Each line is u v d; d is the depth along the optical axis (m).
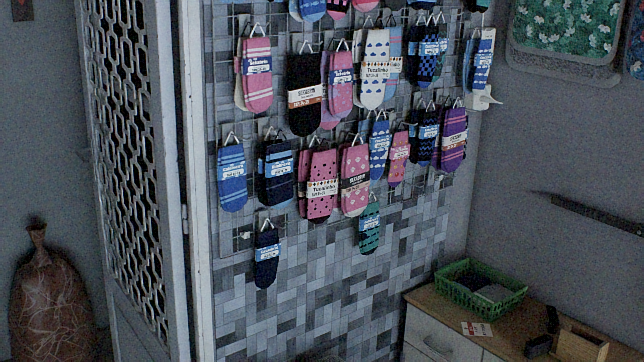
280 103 1.545
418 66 1.725
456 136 1.868
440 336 1.981
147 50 1.437
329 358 1.851
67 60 2.382
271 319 1.758
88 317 2.516
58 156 2.476
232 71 1.429
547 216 1.979
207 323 1.609
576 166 1.860
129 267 1.955
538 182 1.980
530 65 1.893
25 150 2.385
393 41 1.660
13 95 2.294
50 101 2.389
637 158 1.703
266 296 1.718
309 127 1.541
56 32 2.324
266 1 1.429
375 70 1.570
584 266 1.907
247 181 1.554
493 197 2.138
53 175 2.486
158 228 1.612
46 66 2.339
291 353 1.856
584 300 1.930
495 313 1.935
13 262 2.487
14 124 2.329
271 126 1.473
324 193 1.616
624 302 1.821
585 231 1.880
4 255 2.455
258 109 1.405
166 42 1.366
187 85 1.362
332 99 1.547
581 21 1.707
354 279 1.935
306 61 1.473
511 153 2.041
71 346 2.455
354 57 1.571
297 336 1.849
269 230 1.590
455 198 2.154
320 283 1.841
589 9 1.680
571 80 1.798
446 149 1.856
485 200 2.169
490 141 2.099
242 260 1.623
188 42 1.332
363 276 1.958
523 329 1.904
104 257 2.219
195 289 1.552
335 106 1.552
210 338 1.631
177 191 1.502
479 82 1.863
